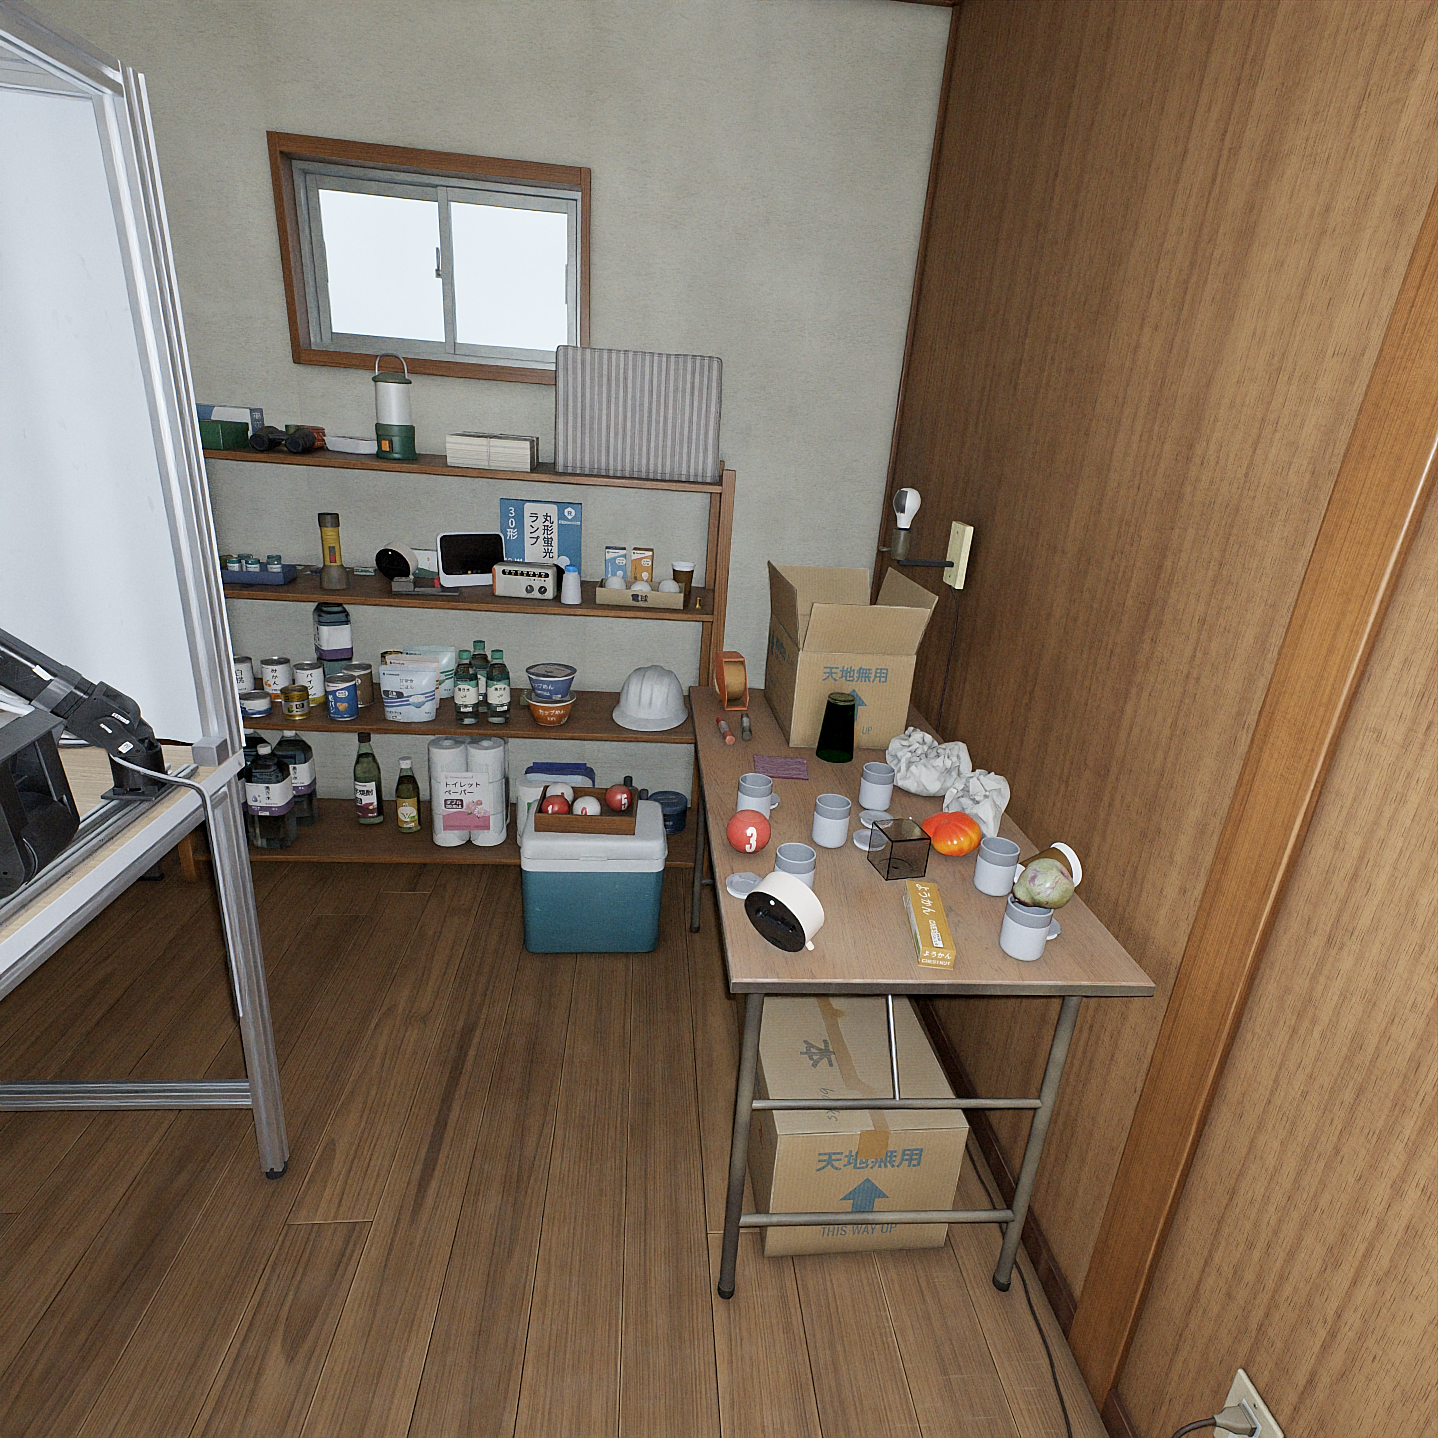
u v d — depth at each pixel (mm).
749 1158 1786
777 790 1782
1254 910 1091
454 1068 2001
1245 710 1141
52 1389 1350
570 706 2624
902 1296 1567
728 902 1369
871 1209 1601
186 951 2335
